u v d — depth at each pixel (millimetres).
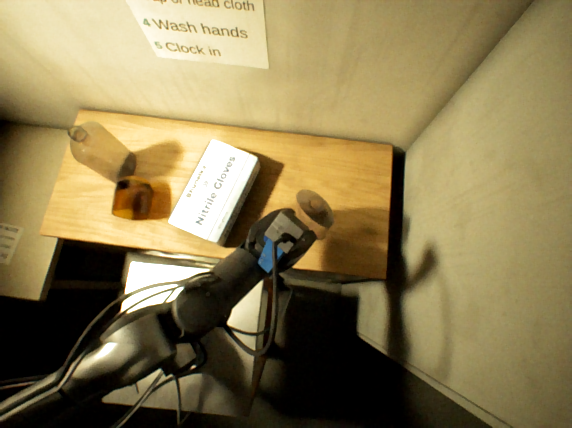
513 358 343
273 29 477
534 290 325
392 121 677
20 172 905
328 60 525
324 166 753
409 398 1425
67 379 300
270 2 432
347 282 1396
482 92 473
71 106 796
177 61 576
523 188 360
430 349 537
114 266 1322
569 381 273
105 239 711
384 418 1406
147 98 713
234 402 684
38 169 907
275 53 525
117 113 789
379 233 713
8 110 865
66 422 1403
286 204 730
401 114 647
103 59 598
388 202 731
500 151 411
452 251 503
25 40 574
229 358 706
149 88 673
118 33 526
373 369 1455
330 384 1440
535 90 360
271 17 456
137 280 748
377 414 1410
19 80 709
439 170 589
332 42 486
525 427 315
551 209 316
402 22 436
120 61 597
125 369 328
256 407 1417
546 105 340
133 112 785
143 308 361
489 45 455
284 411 1413
